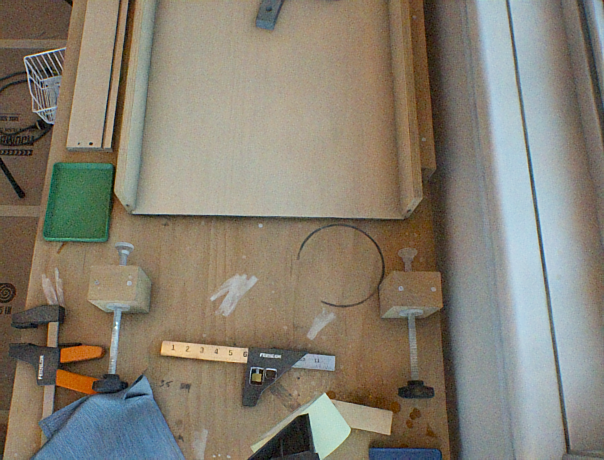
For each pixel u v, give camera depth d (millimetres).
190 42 881
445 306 805
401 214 791
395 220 812
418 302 687
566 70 579
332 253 796
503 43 589
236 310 771
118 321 710
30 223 1735
